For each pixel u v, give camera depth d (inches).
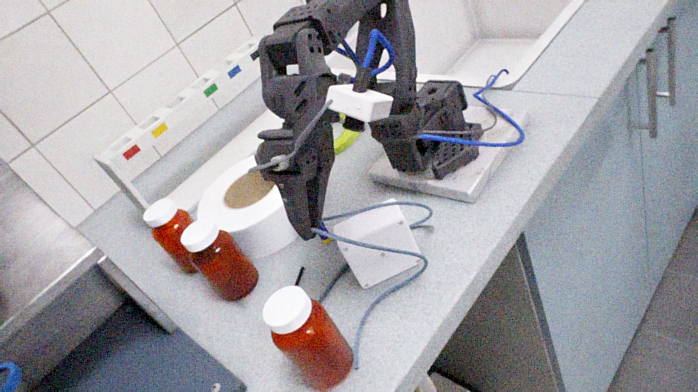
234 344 21.43
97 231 33.42
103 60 34.21
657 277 48.94
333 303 21.05
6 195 21.13
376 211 20.13
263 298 22.84
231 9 39.91
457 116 24.00
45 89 32.20
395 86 20.53
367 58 13.88
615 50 26.75
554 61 28.12
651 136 34.26
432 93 24.01
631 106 34.65
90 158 34.86
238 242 24.43
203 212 26.10
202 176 32.93
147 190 35.11
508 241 20.85
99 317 24.83
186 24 37.66
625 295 42.59
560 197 29.42
